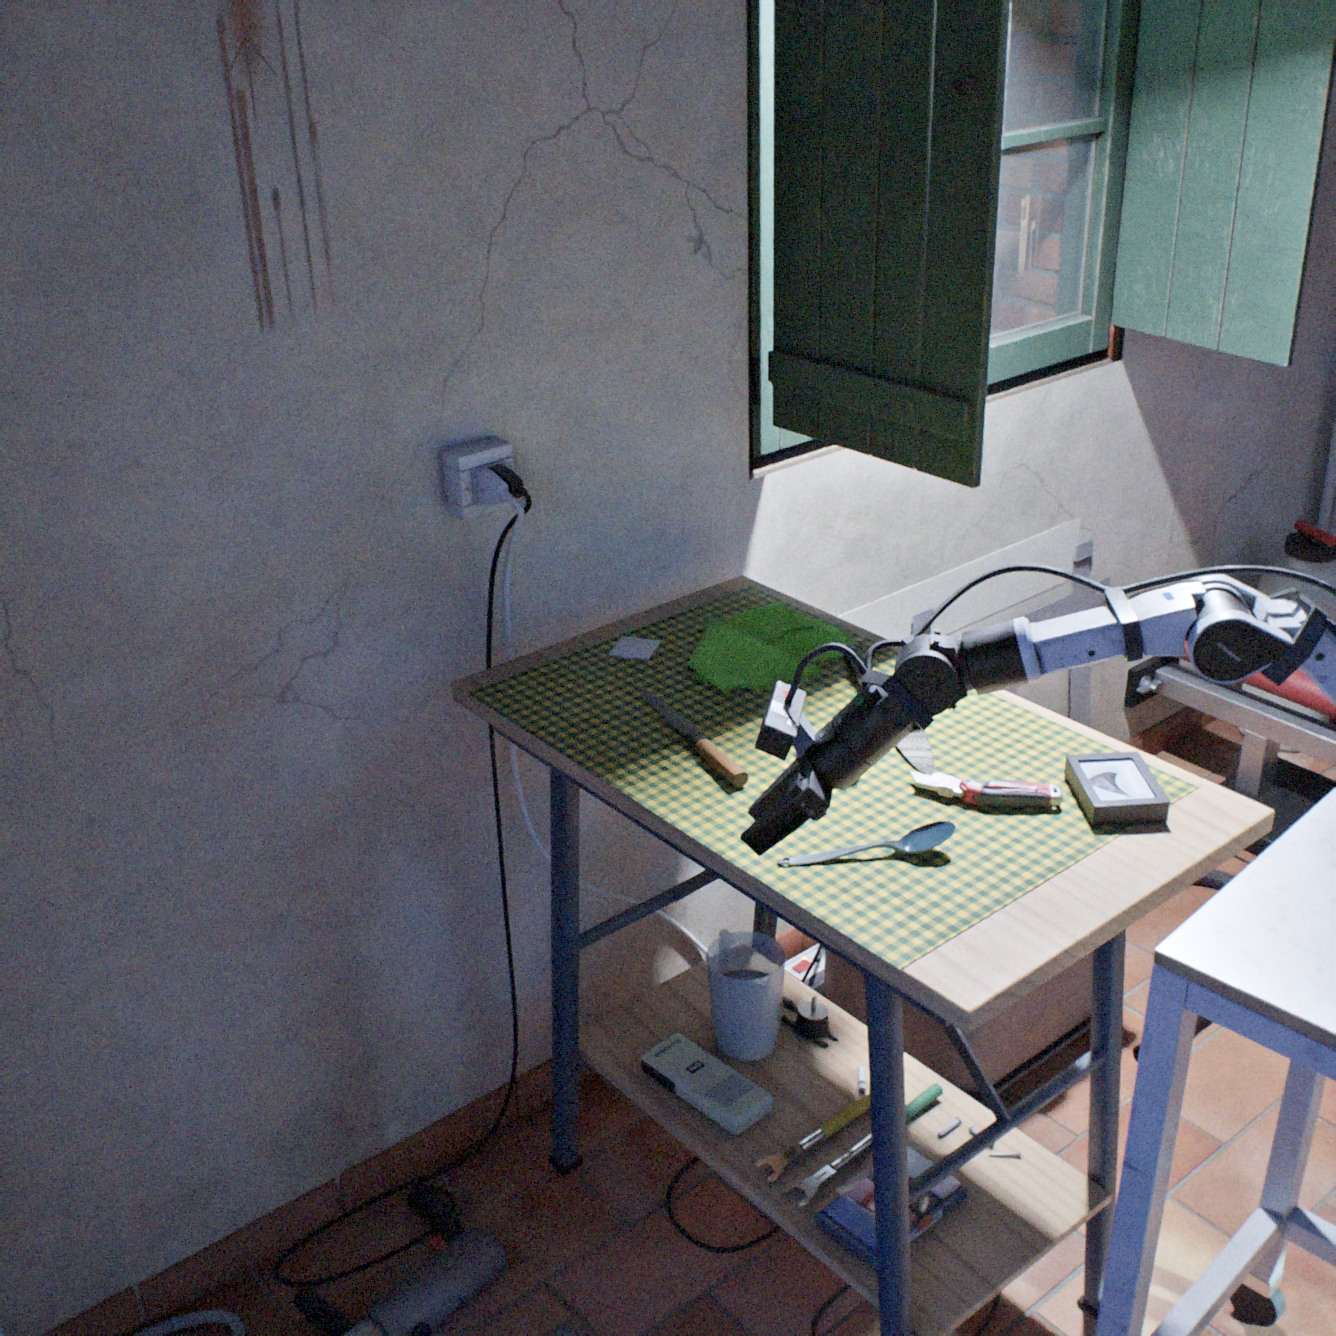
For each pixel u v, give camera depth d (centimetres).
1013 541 273.2
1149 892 153.2
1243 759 306.4
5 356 152.8
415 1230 219.8
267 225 165.7
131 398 162.6
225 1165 206.0
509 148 181.6
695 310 208.3
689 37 192.6
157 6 150.7
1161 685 316.7
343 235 171.8
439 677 201.6
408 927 212.7
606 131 189.5
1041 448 269.4
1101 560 293.8
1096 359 276.9
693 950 254.4
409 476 188.2
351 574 187.7
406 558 192.0
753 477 229.2
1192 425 298.8
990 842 161.6
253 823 190.6
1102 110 254.6
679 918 249.2
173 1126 198.3
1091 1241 199.4
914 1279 181.8
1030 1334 201.1
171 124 155.5
